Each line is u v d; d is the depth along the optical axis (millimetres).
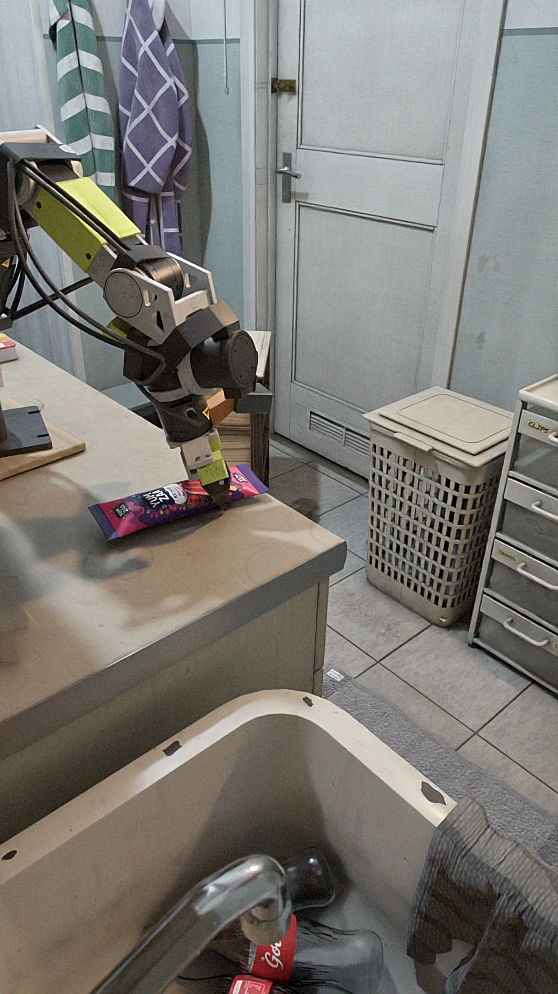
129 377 736
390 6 1917
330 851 676
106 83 2285
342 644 1879
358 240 2280
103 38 2224
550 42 1555
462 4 1758
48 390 1098
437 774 1525
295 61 2210
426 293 2148
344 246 2334
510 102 1666
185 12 2362
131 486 848
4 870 523
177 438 746
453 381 2068
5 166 639
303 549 740
